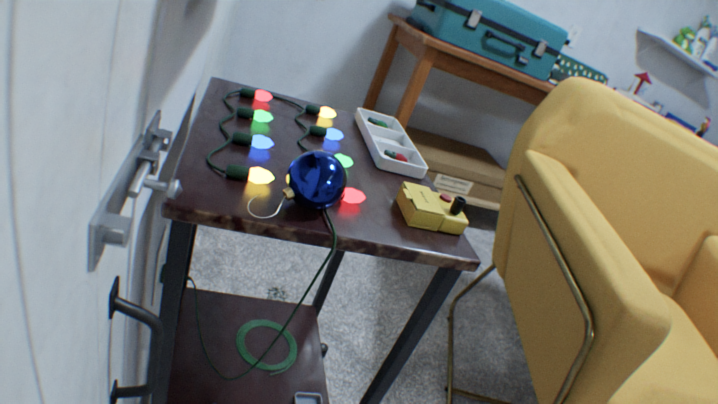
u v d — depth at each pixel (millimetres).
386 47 1926
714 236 1145
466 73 1592
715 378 820
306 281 1369
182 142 669
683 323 999
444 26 1502
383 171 603
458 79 2142
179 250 418
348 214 472
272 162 513
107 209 237
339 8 1865
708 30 2121
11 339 129
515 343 1453
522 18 1528
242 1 1776
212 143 502
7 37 92
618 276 622
